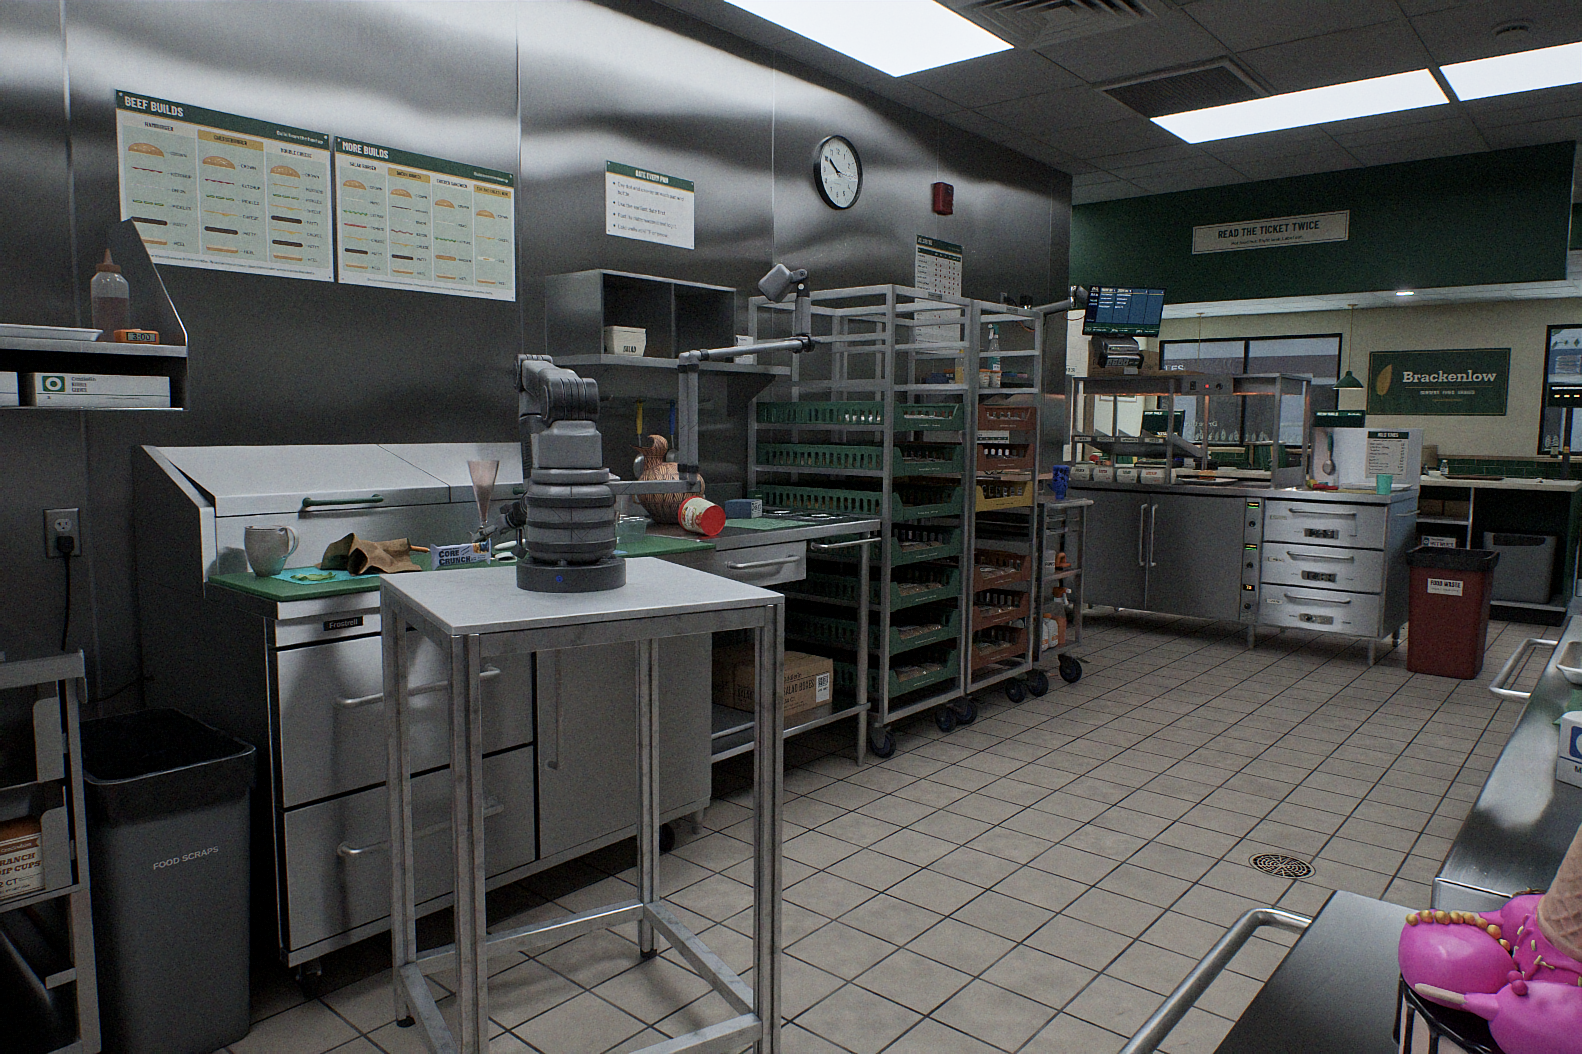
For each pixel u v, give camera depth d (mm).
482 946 1630
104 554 2488
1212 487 5792
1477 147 5433
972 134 5313
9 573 2344
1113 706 4618
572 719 2600
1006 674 4494
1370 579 5314
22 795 1788
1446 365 12453
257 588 2089
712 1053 1878
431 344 3105
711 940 2507
